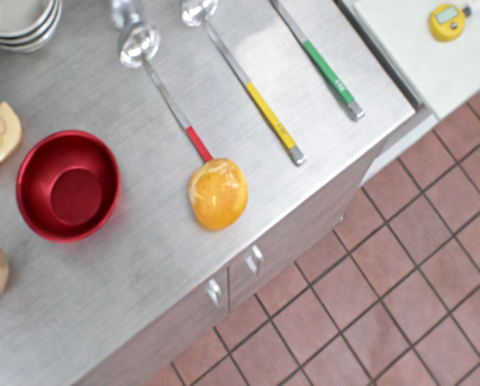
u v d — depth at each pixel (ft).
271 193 3.341
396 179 6.520
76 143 3.269
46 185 3.292
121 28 3.512
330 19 3.641
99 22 3.592
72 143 3.269
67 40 3.554
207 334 6.032
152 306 3.160
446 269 6.275
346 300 6.160
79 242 3.239
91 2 3.626
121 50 3.324
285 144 3.420
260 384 5.920
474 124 6.716
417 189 6.497
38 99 3.450
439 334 6.097
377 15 3.605
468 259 6.309
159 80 3.485
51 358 3.077
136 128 3.420
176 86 3.496
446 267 6.280
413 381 5.968
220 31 3.598
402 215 6.415
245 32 3.601
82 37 3.562
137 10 3.477
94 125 3.418
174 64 3.533
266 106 3.426
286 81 3.524
